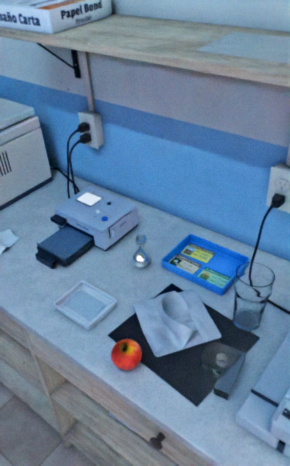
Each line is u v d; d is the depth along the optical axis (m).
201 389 0.906
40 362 1.264
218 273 1.180
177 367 0.953
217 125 1.130
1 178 1.457
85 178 1.638
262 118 1.037
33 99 1.583
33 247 1.329
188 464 0.925
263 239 1.234
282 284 1.140
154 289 1.154
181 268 1.205
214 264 1.214
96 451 1.471
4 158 1.437
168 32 0.950
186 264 1.217
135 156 1.394
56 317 1.096
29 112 1.464
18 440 1.619
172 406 0.884
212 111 1.117
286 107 0.984
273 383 0.865
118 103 1.317
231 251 1.217
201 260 1.227
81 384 1.100
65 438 1.541
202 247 1.276
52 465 1.538
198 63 0.775
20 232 1.395
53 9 0.979
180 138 1.233
